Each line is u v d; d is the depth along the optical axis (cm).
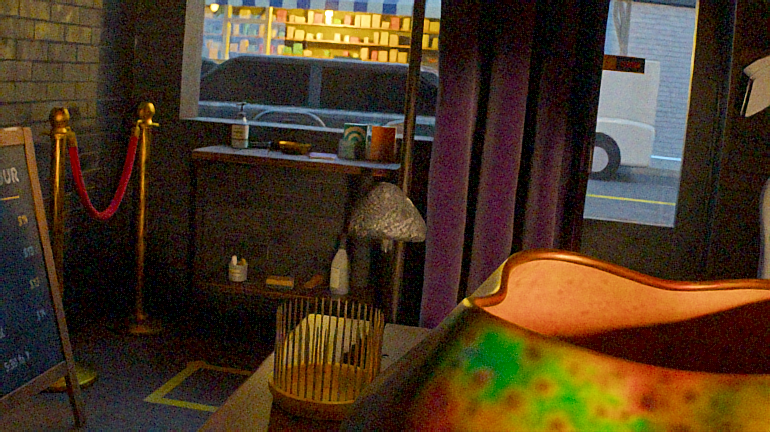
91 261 348.3
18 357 222.2
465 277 244.1
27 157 238.5
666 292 38.9
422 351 29.2
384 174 322.0
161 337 343.7
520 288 41.5
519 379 25.8
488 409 25.6
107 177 355.7
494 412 25.5
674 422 24.4
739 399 24.1
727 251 335.1
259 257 370.1
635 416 24.8
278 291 341.0
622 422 24.7
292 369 53.2
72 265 332.0
